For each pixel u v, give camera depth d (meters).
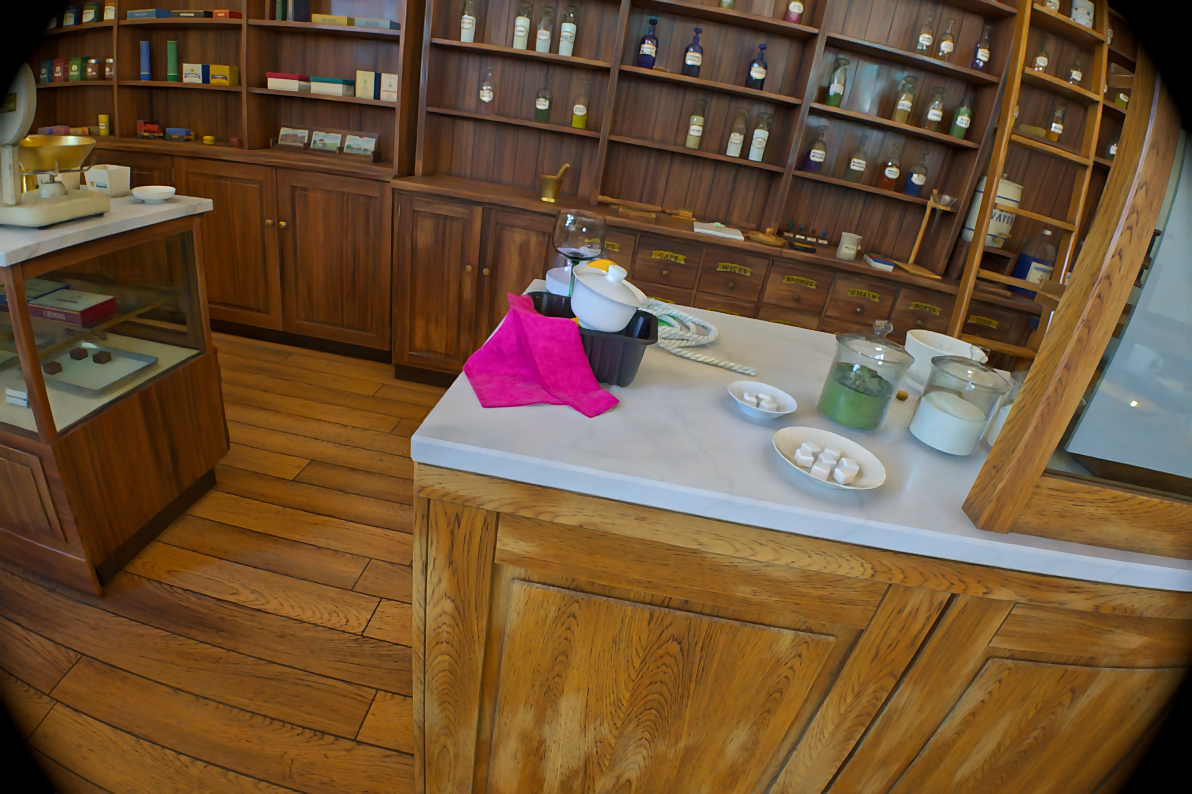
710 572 0.605
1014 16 1.964
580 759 0.774
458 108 2.493
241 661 1.259
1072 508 0.538
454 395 0.636
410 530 1.773
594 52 2.347
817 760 0.729
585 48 2.344
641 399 0.706
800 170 2.468
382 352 2.794
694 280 2.320
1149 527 0.538
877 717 0.689
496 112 2.487
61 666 1.116
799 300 2.313
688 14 2.221
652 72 2.205
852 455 0.633
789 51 2.268
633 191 2.578
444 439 0.551
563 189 2.603
